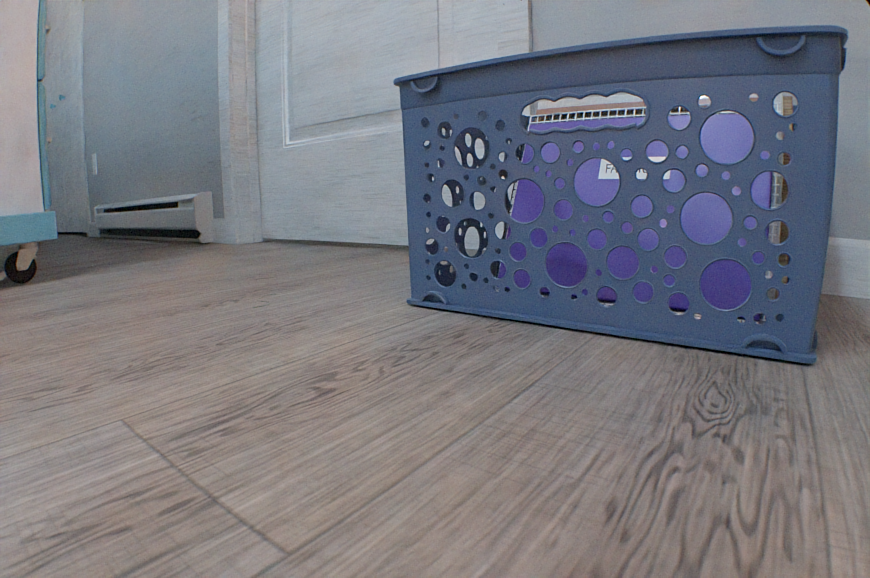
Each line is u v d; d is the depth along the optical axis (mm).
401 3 1046
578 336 441
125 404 299
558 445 248
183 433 263
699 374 336
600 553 166
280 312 558
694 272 382
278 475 224
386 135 1143
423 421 281
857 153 542
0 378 334
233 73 1362
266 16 1343
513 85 443
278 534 181
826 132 297
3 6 676
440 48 1013
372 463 236
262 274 848
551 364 371
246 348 423
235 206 1445
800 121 307
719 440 240
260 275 837
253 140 1447
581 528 181
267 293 673
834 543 150
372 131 1172
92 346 427
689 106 355
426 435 264
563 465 229
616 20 710
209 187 1543
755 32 304
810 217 317
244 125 1424
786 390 295
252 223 1493
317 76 1253
